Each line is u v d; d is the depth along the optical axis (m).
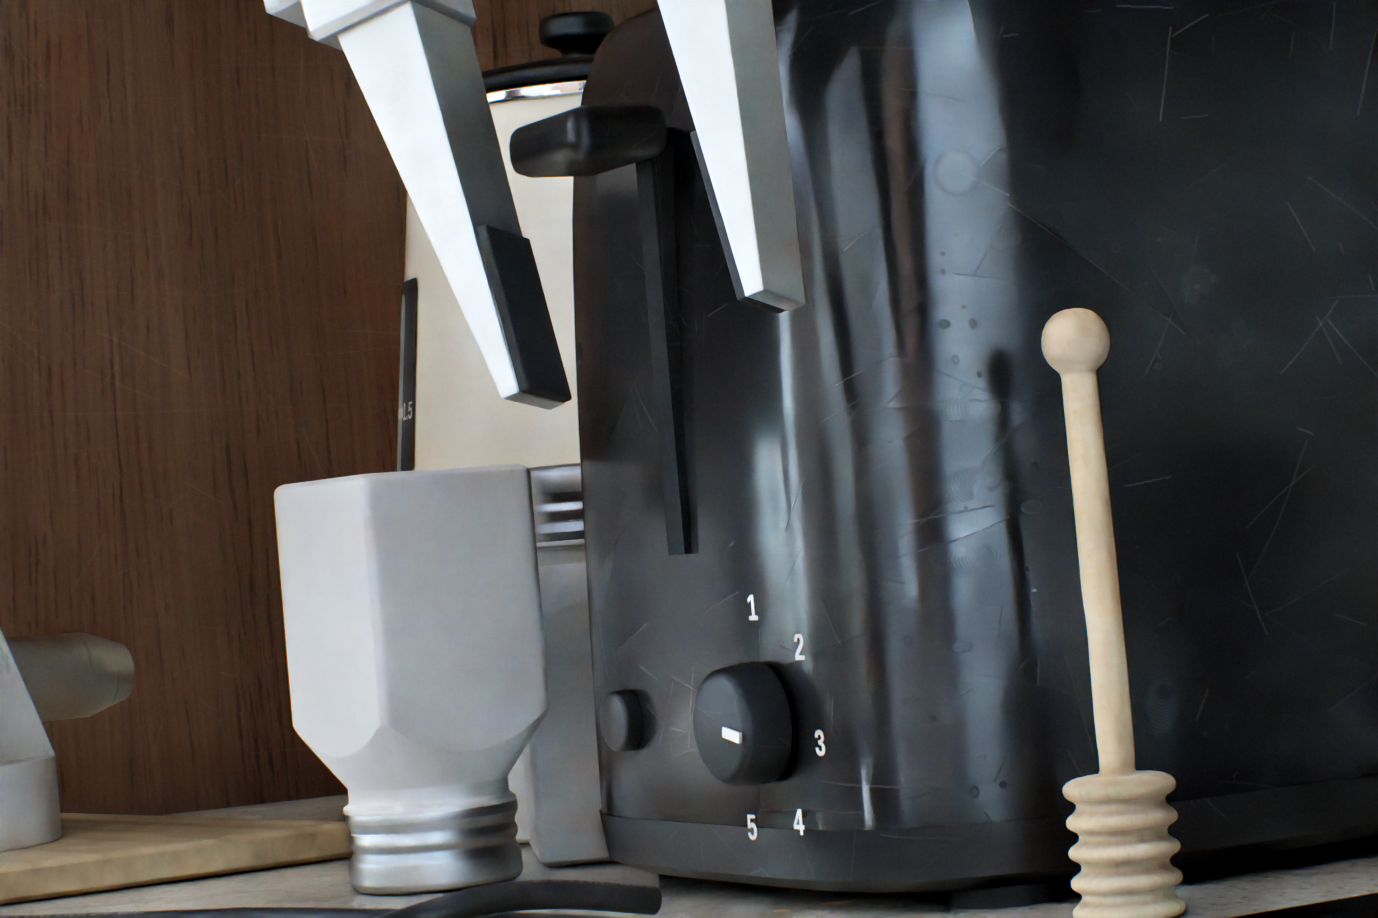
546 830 0.804
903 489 0.641
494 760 0.770
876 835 0.643
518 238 0.619
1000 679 0.638
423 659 0.759
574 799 0.805
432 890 0.764
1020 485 0.640
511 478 0.775
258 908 0.698
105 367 1.108
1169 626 0.648
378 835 0.768
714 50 0.590
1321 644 0.663
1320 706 0.662
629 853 0.725
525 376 0.602
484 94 0.633
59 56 1.106
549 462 0.978
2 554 1.088
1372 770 0.667
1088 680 0.641
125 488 1.108
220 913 0.702
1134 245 0.651
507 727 0.770
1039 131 0.647
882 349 0.643
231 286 1.130
